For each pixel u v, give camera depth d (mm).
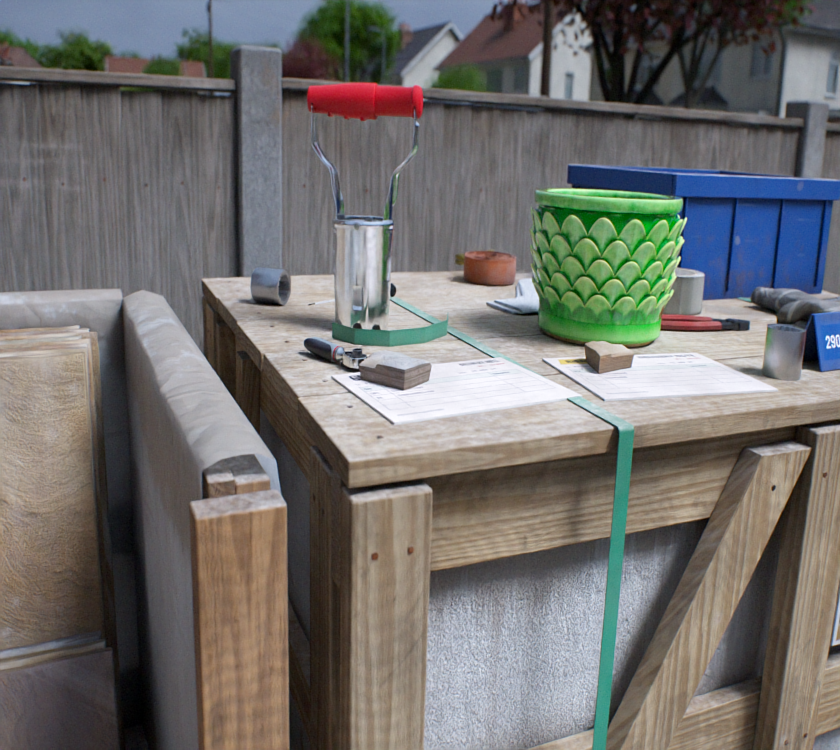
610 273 948
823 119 2558
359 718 652
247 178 1804
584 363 899
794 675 871
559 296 990
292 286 1290
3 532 1031
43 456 1046
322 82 1848
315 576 722
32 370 1035
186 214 1787
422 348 943
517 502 710
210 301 1242
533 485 713
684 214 1272
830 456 823
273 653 618
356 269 973
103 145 1685
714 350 997
